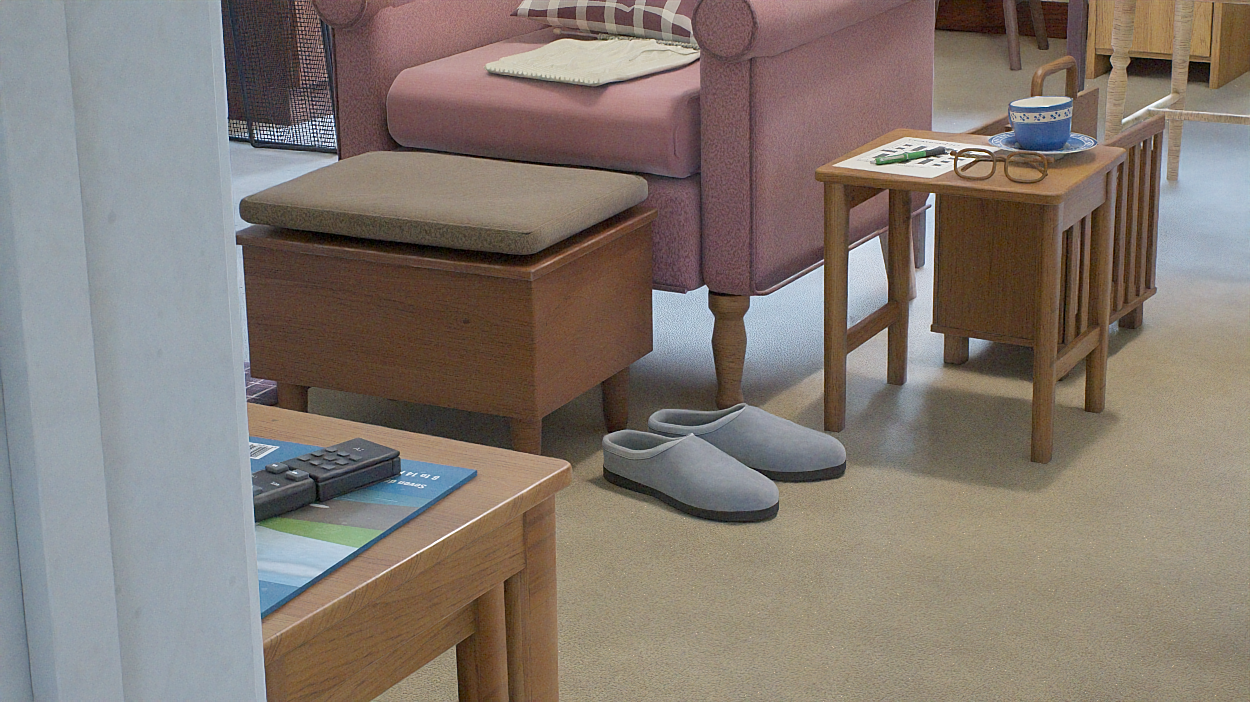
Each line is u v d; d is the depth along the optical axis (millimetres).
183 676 790
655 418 3168
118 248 734
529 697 1704
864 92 3479
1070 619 2644
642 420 3324
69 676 723
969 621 2644
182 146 753
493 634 1744
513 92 3363
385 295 3040
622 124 3267
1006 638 2598
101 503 725
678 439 3066
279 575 1485
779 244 3296
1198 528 2900
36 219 684
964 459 3150
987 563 2804
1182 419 3290
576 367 3064
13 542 711
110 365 738
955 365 3544
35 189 682
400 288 3026
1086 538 2874
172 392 765
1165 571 2772
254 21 5281
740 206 3234
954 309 3505
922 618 2654
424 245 3035
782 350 3630
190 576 786
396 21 3490
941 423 3291
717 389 3452
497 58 3526
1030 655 2555
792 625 2641
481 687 1741
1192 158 4851
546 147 3341
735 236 3250
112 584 734
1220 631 2607
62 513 710
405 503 1602
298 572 1489
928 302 3870
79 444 713
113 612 736
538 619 1692
